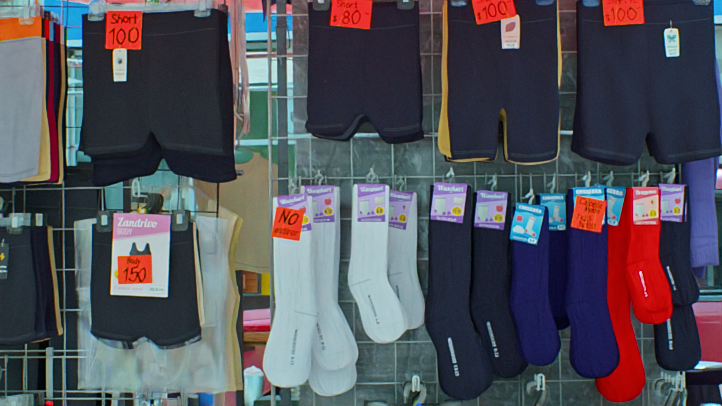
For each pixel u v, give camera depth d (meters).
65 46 4.138
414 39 3.980
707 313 7.381
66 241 4.208
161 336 3.945
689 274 4.014
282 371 3.945
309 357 3.983
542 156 3.934
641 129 3.967
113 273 3.950
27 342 3.991
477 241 4.019
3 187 4.235
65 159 4.136
